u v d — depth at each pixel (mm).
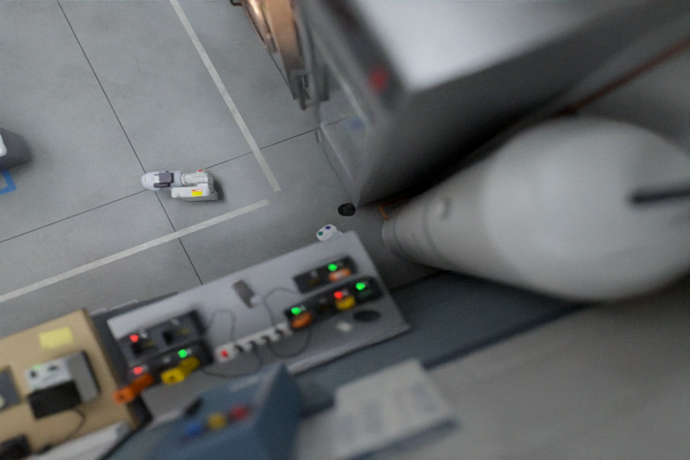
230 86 2205
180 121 2179
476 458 505
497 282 1375
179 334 1188
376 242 2097
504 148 663
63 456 1102
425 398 695
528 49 483
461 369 782
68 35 2242
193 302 1216
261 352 1197
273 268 1229
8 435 1168
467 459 509
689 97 652
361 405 764
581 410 522
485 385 683
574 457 446
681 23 598
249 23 2252
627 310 772
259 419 625
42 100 2194
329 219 2112
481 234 669
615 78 763
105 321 1321
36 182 2136
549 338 773
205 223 2109
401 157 953
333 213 2116
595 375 590
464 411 625
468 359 817
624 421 473
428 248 1114
